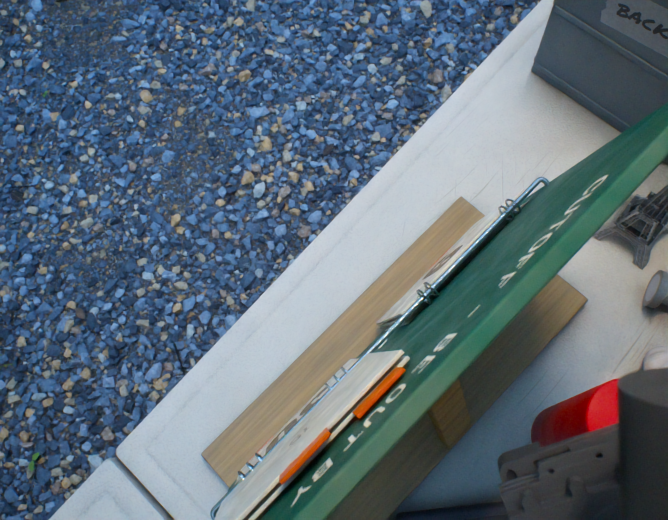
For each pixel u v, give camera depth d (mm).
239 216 1487
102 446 1338
